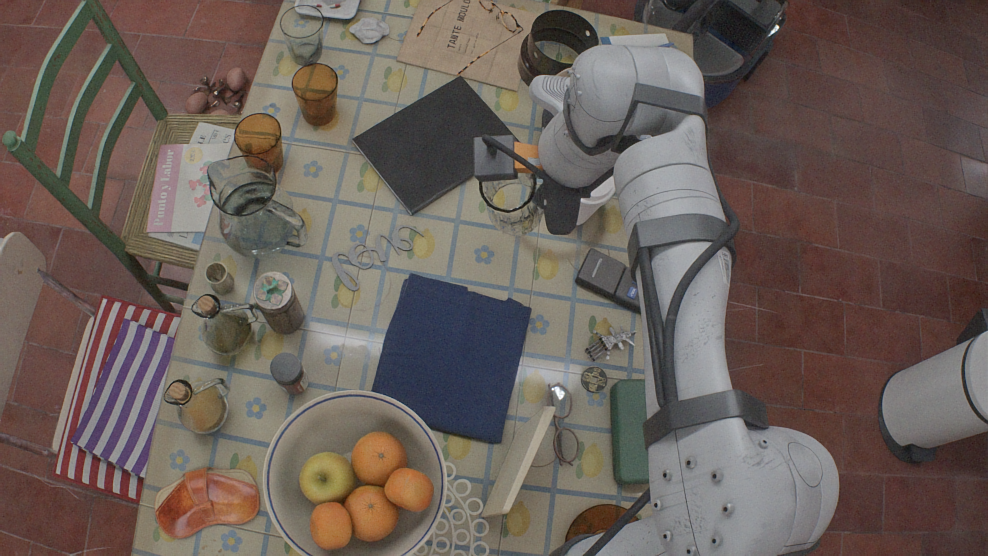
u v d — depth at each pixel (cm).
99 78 122.2
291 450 93.9
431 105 121.7
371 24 124.6
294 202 113.3
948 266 216.9
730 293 201.5
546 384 108.2
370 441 91.9
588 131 54.3
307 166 115.9
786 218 213.4
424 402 103.9
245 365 103.1
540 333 111.0
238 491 95.4
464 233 115.2
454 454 102.7
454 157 118.7
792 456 39.2
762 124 225.1
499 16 131.6
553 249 116.3
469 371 106.4
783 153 222.2
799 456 39.6
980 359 156.4
